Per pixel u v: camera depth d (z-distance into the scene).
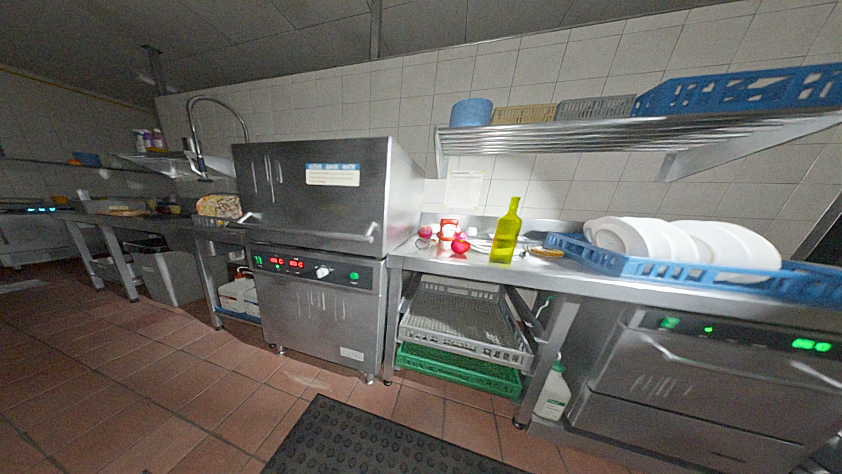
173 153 1.422
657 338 0.535
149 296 1.574
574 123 0.651
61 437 0.672
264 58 1.730
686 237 0.508
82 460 0.618
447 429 0.747
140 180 2.963
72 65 1.958
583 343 0.694
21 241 1.854
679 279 0.516
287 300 0.864
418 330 0.787
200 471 0.605
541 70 0.956
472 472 0.628
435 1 1.171
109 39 1.590
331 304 0.792
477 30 1.353
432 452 0.673
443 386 0.920
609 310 0.611
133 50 1.705
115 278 1.453
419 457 0.658
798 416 0.492
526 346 0.720
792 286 0.458
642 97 0.654
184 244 1.216
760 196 0.862
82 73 2.090
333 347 0.861
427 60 1.080
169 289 1.384
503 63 0.990
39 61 1.918
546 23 1.279
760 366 0.487
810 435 0.496
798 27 0.722
